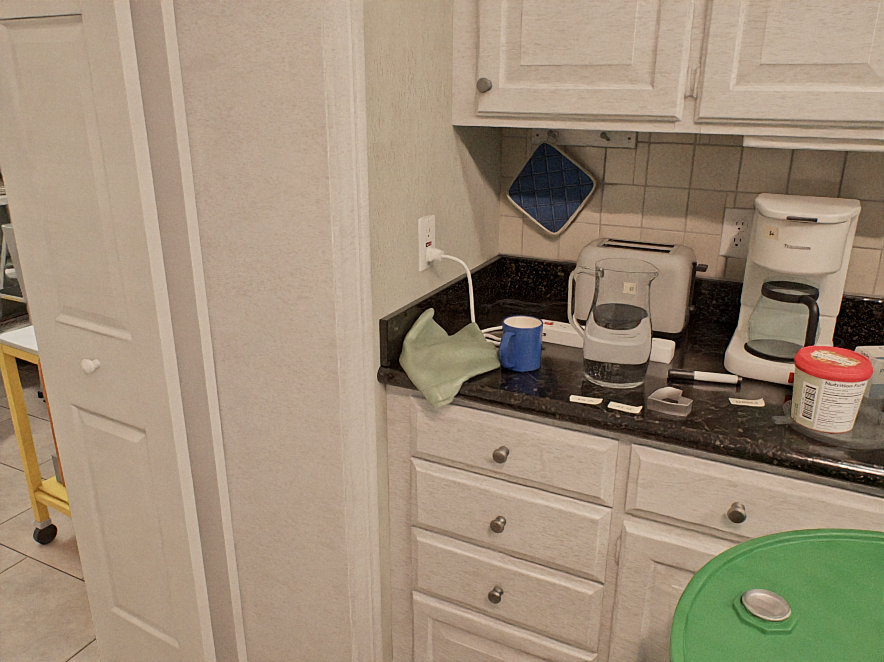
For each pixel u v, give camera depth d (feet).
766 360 4.451
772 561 2.957
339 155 3.853
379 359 4.667
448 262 5.402
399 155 4.492
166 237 4.364
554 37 4.526
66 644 6.316
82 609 6.736
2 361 6.942
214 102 4.043
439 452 4.690
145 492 4.829
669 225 5.575
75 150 4.129
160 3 3.859
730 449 3.748
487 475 4.645
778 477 3.756
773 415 4.007
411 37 4.401
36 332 4.933
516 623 4.869
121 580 5.363
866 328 5.117
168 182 4.224
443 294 5.256
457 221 5.434
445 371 4.489
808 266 4.186
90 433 4.969
